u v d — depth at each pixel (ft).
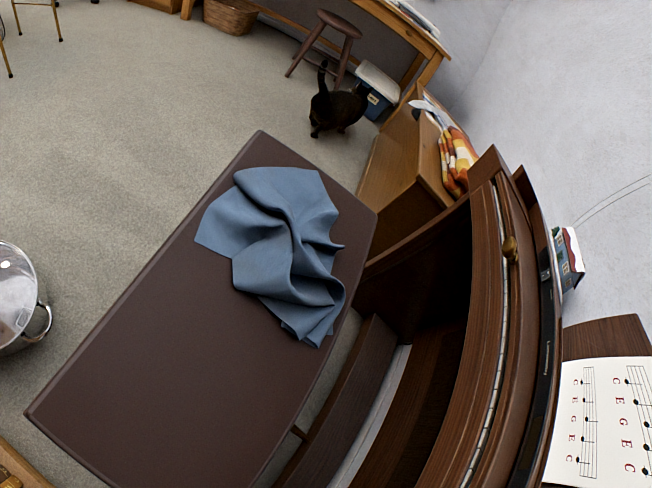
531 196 0.507
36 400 1.190
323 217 1.441
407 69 3.693
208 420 1.173
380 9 2.296
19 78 4.218
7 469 2.120
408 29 2.166
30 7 5.456
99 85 4.119
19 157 3.579
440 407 1.435
